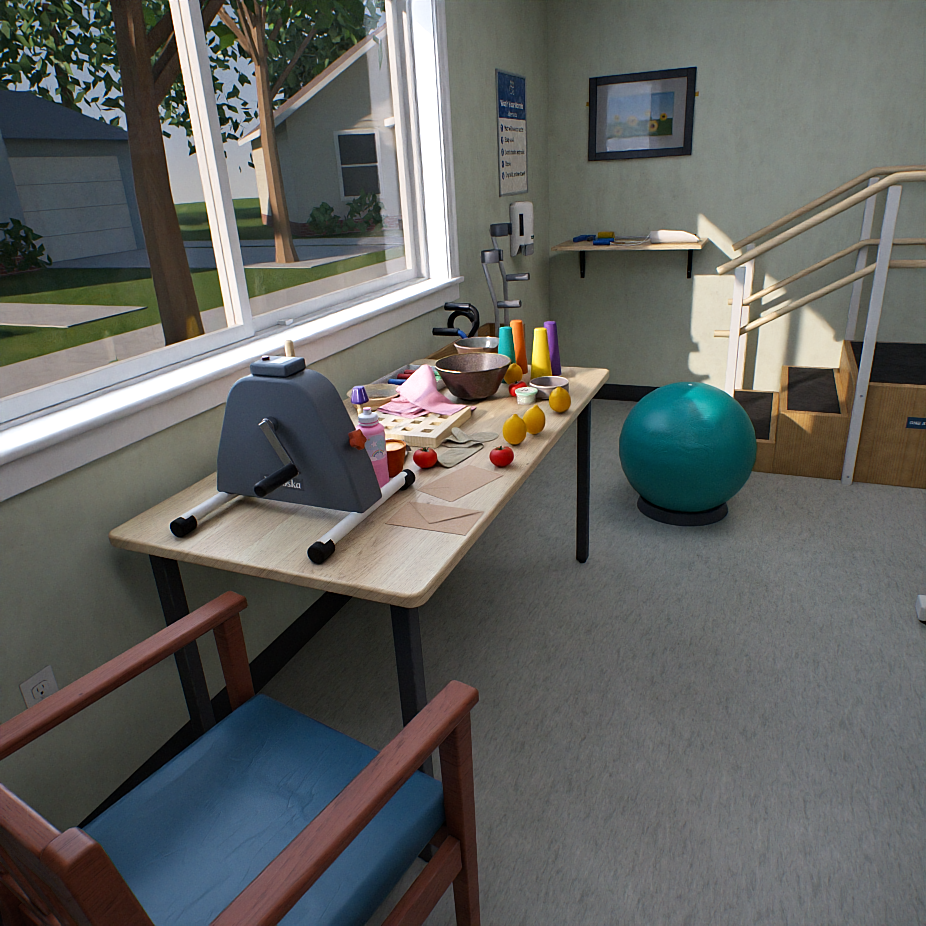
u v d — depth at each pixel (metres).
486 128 3.268
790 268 3.848
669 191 3.945
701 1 3.566
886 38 3.334
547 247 4.296
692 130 3.778
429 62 2.755
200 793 1.198
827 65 3.460
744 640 2.219
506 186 3.562
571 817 1.655
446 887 1.145
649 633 2.278
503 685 2.089
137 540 1.465
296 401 1.393
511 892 1.492
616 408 4.355
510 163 3.580
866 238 3.568
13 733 1.047
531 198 3.938
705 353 4.190
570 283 4.355
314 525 1.482
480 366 2.305
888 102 3.419
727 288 4.011
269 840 1.105
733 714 1.929
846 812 1.626
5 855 0.843
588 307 4.366
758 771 1.748
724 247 3.939
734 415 2.774
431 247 3.035
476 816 1.672
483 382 2.131
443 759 1.107
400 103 2.804
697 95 3.721
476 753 1.852
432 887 1.104
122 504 1.609
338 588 1.276
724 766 1.768
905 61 3.338
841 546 2.707
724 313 4.066
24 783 1.456
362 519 1.447
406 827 1.113
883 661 2.093
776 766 1.759
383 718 1.990
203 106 1.850
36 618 1.442
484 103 3.218
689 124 3.767
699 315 4.124
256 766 1.246
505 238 3.636
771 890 1.465
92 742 1.601
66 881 0.562
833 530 2.823
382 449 1.589
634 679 2.081
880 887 1.458
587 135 4.006
